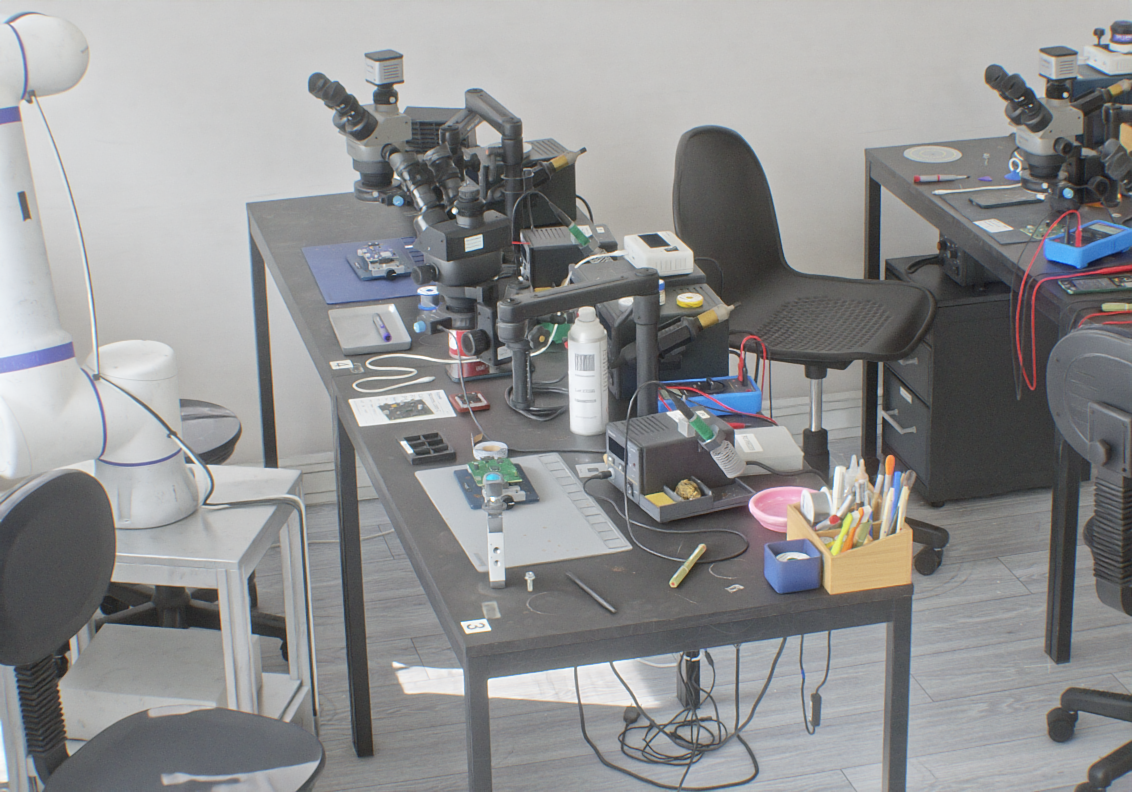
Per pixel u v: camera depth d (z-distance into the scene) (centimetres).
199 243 582.6
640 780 486.8
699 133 561.2
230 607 450.1
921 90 614.9
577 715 510.8
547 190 546.5
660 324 454.8
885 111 614.4
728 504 413.9
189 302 586.7
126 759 399.8
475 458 436.5
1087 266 521.2
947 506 598.8
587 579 392.8
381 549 583.6
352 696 494.2
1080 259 518.6
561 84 591.8
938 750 494.4
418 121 562.1
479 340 441.9
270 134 578.3
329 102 508.0
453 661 532.9
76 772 396.5
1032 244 534.4
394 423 451.5
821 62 606.1
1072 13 618.1
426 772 491.0
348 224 555.3
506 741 501.6
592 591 387.1
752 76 602.9
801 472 425.7
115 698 467.8
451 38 581.5
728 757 494.1
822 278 582.0
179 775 395.0
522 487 422.2
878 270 608.5
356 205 567.7
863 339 552.8
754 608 383.2
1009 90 521.1
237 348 593.3
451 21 580.2
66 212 572.2
